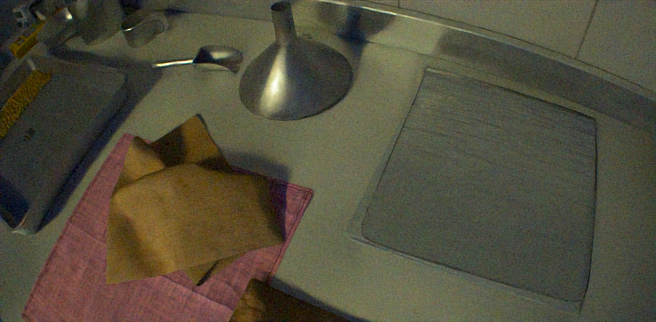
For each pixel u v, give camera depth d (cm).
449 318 33.7
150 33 59.0
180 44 58.2
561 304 32.8
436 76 49.7
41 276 35.7
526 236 36.9
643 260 35.1
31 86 57.4
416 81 50.4
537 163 41.8
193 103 49.9
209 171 38.5
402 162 42.3
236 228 37.1
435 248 36.8
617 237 36.9
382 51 54.0
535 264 35.3
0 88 52.8
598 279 34.6
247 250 37.2
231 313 34.3
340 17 53.5
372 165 43.2
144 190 37.7
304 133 46.0
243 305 33.7
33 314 32.9
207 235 36.5
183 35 59.7
